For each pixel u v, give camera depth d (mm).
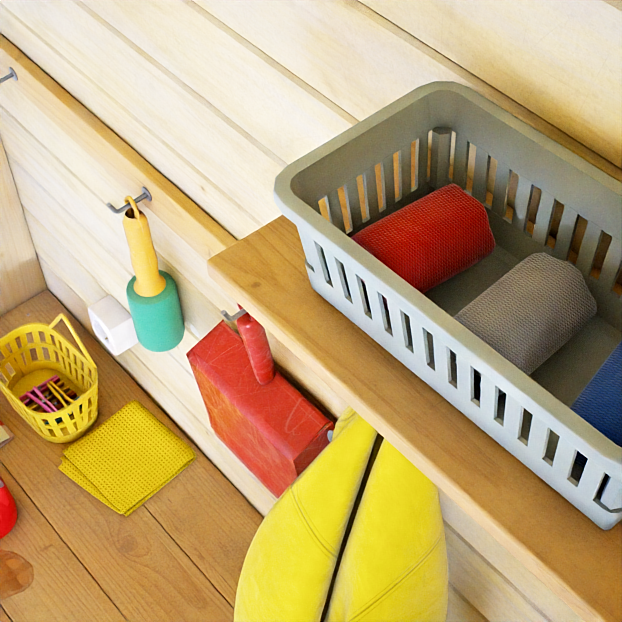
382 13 849
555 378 736
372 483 1031
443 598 1163
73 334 1795
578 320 721
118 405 1888
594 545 660
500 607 1234
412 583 1099
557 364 743
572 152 732
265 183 1150
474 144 784
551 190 747
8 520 1719
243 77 1071
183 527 1735
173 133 1266
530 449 668
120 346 1767
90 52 1334
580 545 661
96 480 1780
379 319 727
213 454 1789
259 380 1346
